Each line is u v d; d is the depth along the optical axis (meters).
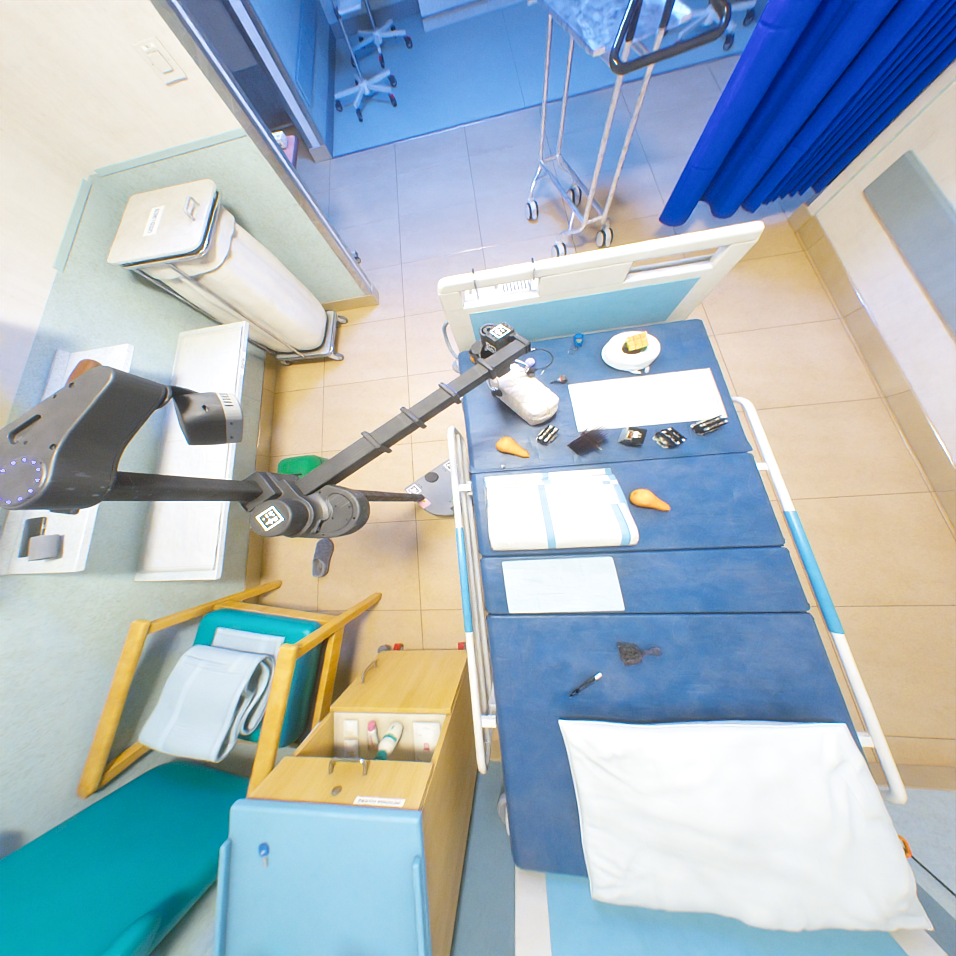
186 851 0.798
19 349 0.962
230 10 1.768
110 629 1.075
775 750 0.645
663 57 0.933
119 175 1.209
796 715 0.716
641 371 0.987
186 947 0.744
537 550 0.904
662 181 1.917
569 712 0.792
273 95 2.537
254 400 1.847
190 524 1.170
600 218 1.609
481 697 0.982
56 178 1.108
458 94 2.469
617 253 0.780
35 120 1.032
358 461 0.574
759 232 0.739
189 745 0.899
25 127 1.048
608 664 0.803
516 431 1.008
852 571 1.264
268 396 1.953
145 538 1.191
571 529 0.797
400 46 2.779
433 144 2.368
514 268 0.820
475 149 2.275
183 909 0.711
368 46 2.869
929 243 1.183
